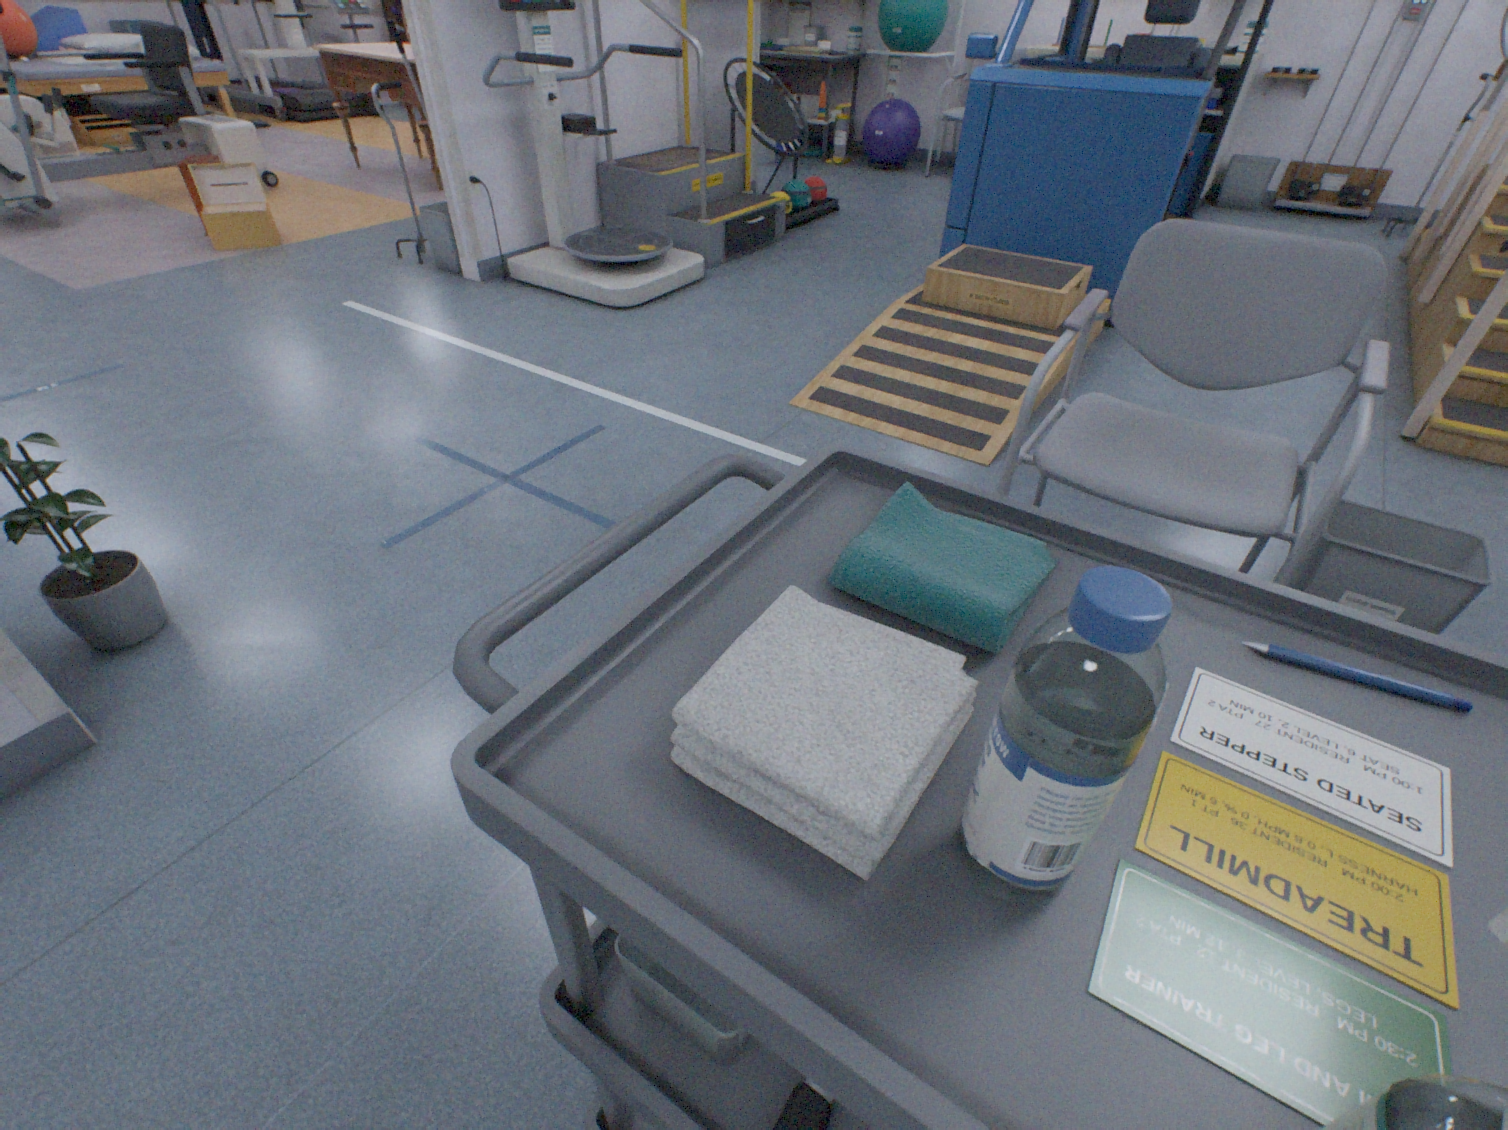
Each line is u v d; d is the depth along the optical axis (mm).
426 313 3515
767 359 3188
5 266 3852
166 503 2237
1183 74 3143
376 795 1466
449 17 3290
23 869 1340
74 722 1505
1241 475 1599
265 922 1271
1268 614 605
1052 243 3491
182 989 1188
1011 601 565
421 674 1719
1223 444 1716
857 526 692
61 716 1483
